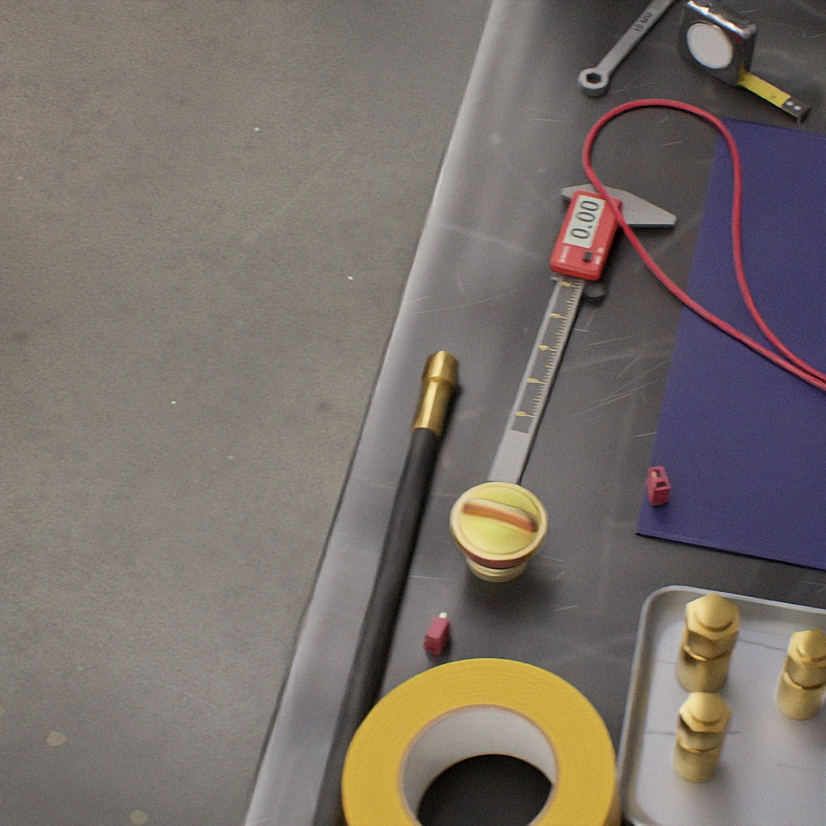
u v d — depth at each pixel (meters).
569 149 1.549
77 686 2.339
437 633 1.311
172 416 2.536
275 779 1.275
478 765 1.282
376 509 1.379
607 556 1.363
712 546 1.365
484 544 1.320
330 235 2.690
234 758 2.295
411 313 1.466
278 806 1.265
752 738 1.290
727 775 1.276
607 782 1.201
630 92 1.580
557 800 1.199
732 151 1.542
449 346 1.451
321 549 2.439
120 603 2.397
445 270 1.487
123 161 2.751
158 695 2.335
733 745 1.287
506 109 1.569
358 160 2.758
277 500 2.474
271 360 2.583
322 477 2.493
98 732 2.310
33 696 2.332
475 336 1.456
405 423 1.416
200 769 2.288
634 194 1.527
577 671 1.317
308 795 1.269
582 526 1.375
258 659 2.361
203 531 2.450
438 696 1.244
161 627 2.381
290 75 2.837
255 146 2.769
